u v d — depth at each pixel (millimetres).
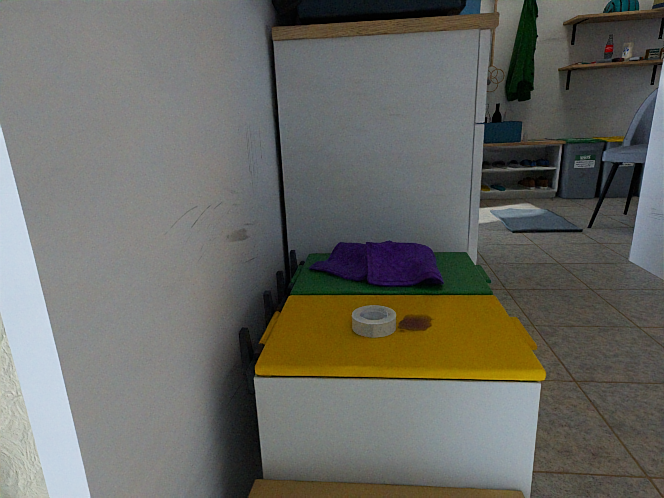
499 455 500
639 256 2079
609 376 1248
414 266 708
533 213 3148
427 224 900
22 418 299
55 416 296
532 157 3917
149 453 393
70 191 295
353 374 485
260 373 496
